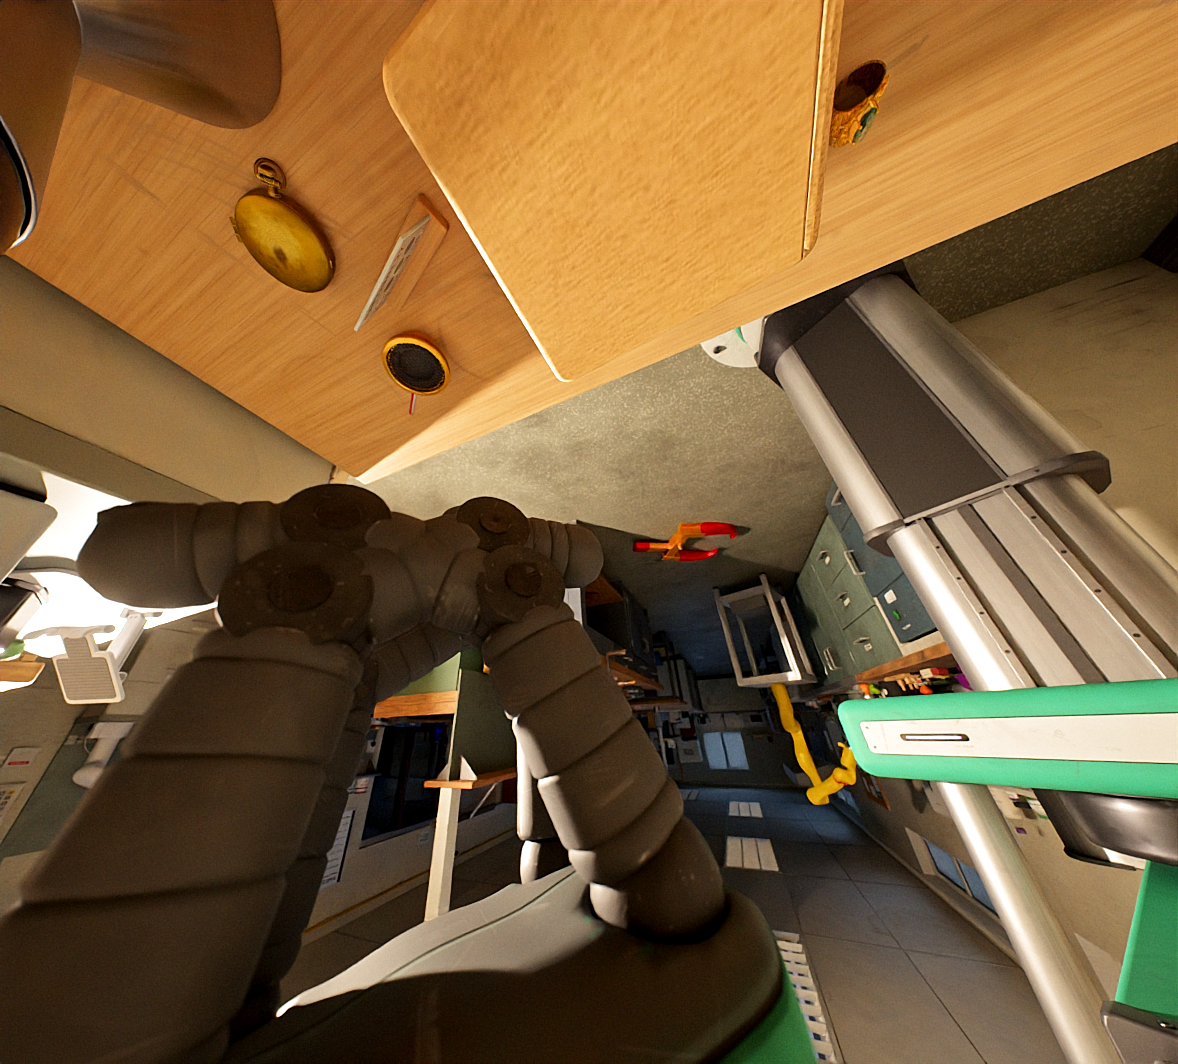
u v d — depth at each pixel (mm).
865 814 4300
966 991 1897
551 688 52
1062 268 901
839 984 1983
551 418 1278
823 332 836
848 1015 1777
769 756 7910
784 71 100
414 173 188
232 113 156
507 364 288
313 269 212
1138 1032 154
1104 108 176
